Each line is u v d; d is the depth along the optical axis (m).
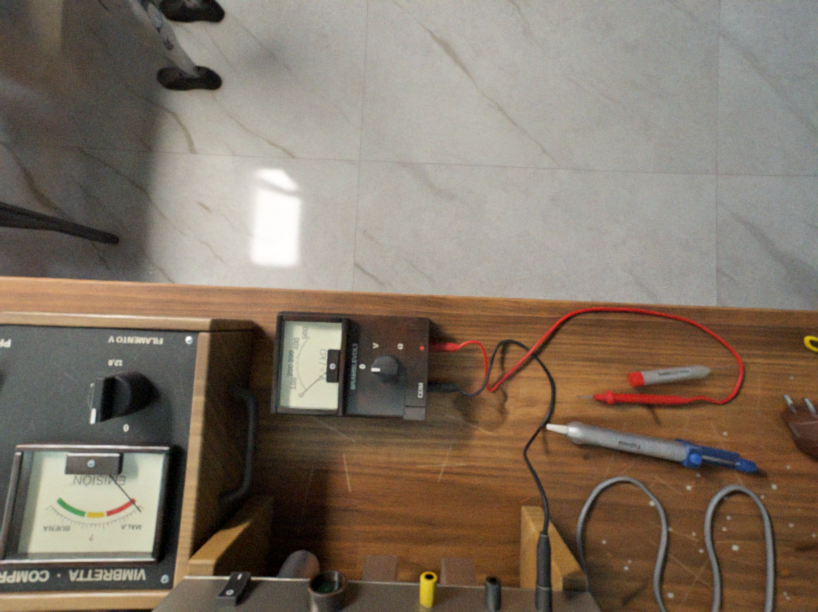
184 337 0.333
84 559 0.311
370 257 1.292
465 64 1.339
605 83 1.333
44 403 0.329
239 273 1.289
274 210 1.304
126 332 0.333
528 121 1.324
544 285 1.284
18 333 0.333
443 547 0.401
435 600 0.269
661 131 1.320
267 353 0.416
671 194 1.304
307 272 1.289
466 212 1.302
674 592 0.398
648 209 1.301
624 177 1.309
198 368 0.327
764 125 1.320
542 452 0.408
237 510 0.393
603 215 1.300
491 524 0.403
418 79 1.335
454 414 0.411
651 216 1.299
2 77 1.337
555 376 0.413
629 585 0.398
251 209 1.304
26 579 0.319
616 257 1.290
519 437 0.409
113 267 1.292
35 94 1.333
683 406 0.411
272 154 1.318
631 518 0.403
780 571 0.399
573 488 0.405
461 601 0.274
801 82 1.330
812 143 1.315
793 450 0.408
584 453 0.408
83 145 1.321
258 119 1.327
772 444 0.408
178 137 1.323
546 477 0.406
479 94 1.331
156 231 1.300
